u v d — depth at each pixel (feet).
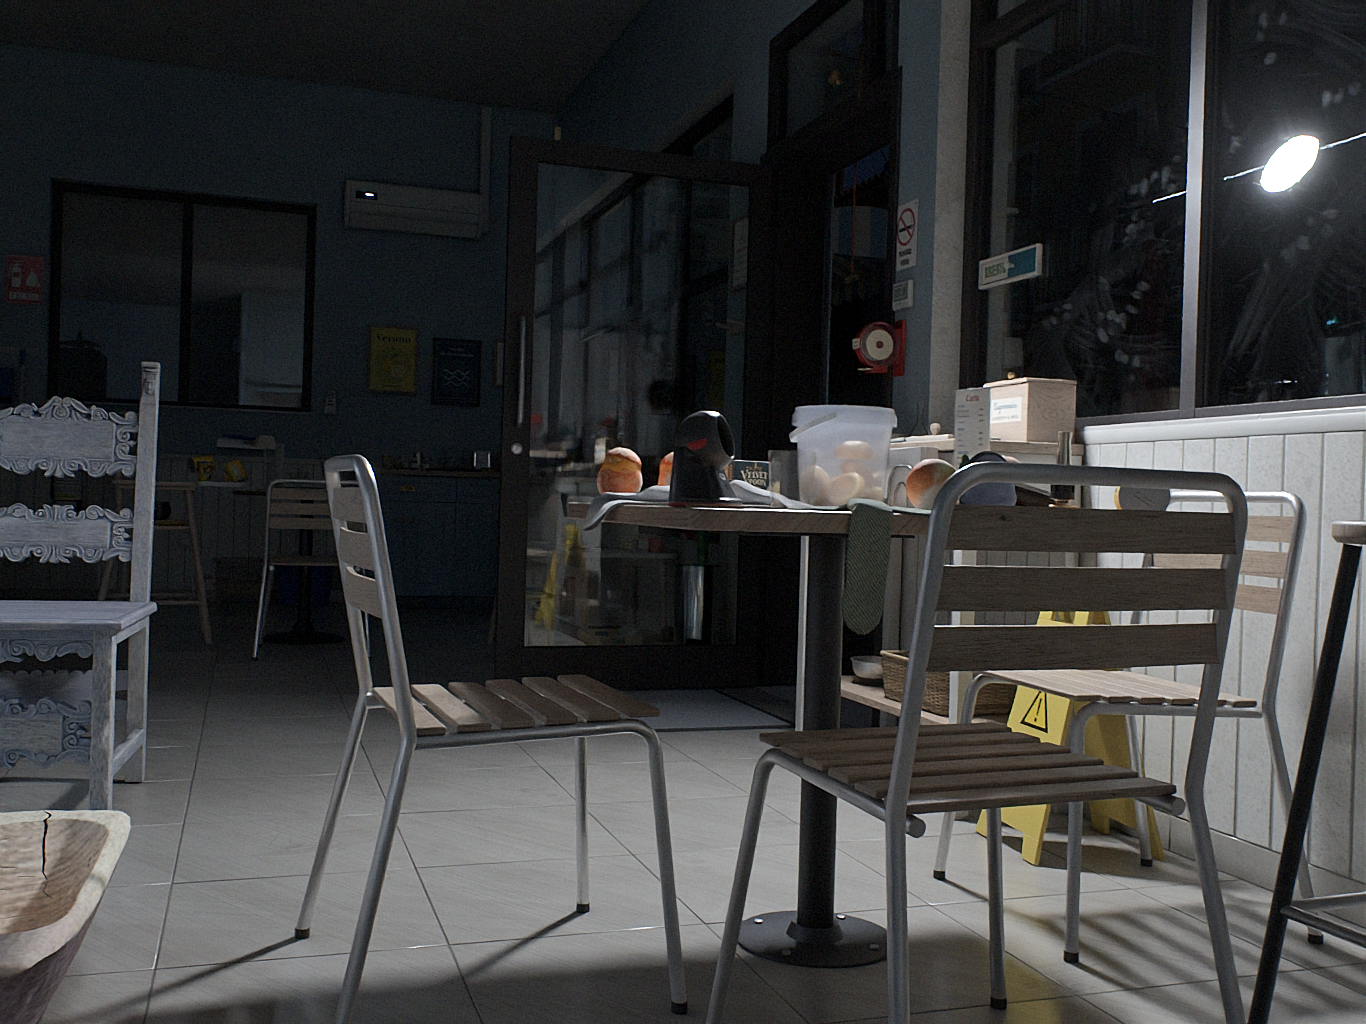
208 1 23.331
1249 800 8.629
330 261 27.922
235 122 27.258
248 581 27.209
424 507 27.064
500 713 6.159
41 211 26.092
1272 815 8.441
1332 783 7.978
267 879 8.050
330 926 7.213
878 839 9.473
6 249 25.898
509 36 24.650
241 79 27.284
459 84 27.623
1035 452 10.285
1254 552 7.845
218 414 27.232
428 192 27.895
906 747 4.469
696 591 17.446
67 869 6.741
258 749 12.045
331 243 27.923
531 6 23.109
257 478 27.488
